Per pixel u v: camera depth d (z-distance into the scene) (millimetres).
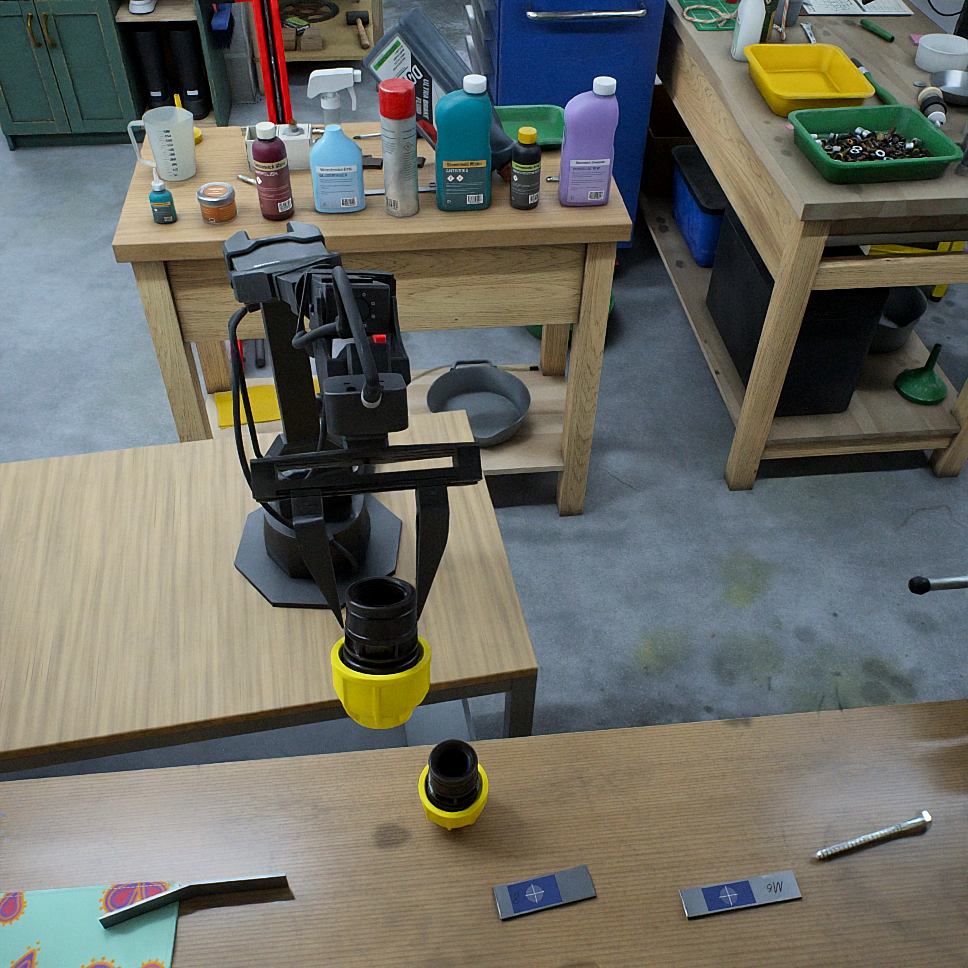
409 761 993
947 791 979
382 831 939
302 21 4316
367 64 1915
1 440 2643
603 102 1779
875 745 1014
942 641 2218
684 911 890
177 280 1892
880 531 2457
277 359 1048
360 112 4128
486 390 2535
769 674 2147
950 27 4444
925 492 2559
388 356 634
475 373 2514
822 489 2561
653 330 3051
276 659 1138
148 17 3544
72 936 861
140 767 1689
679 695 2104
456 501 1325
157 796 961
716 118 2500
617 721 2056
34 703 1090
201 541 1266
